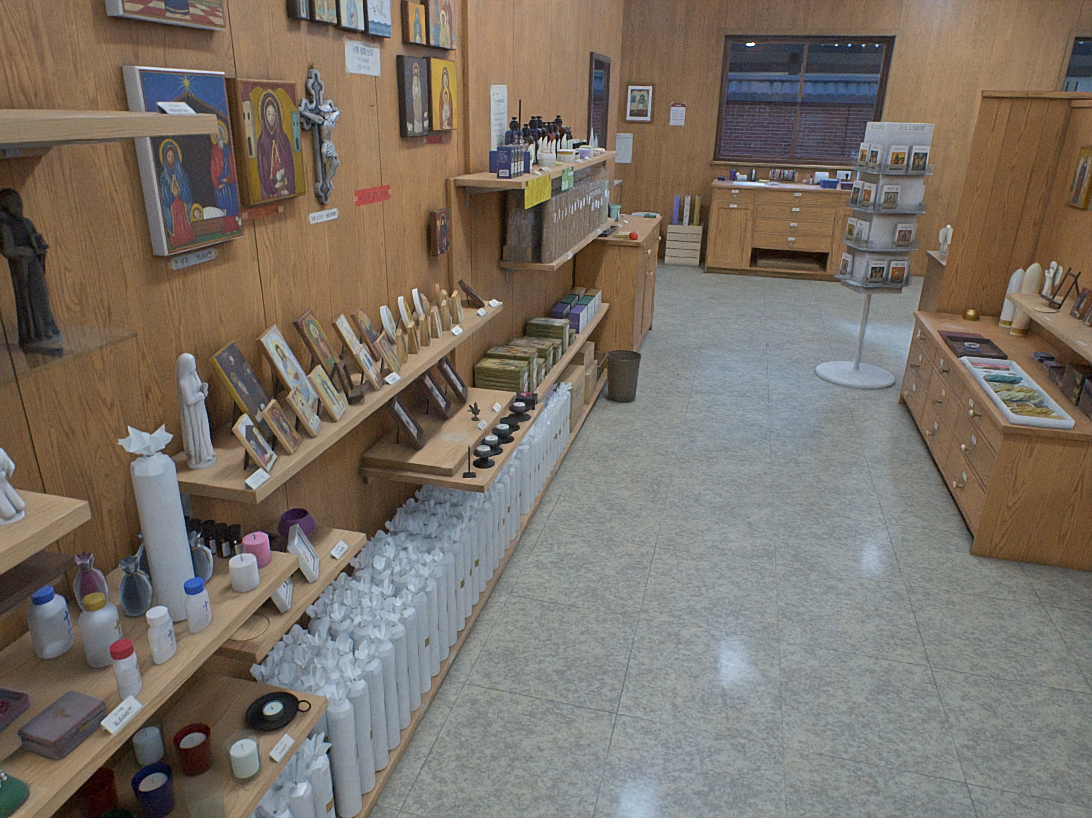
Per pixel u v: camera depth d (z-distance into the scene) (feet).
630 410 14.009
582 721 6.930
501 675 7.461
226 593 4.157
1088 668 7.754
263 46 5.124
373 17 6.367
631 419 13.609
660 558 9.454
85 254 3.917
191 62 4.494
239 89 4.794
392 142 7.118
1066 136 12.488
